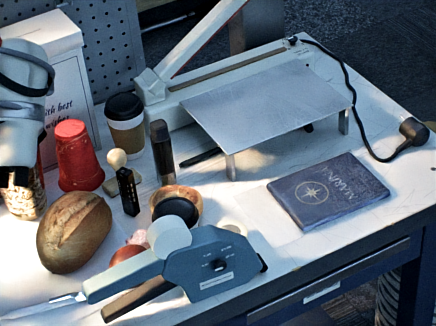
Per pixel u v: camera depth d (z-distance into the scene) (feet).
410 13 11.294
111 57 4.877
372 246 4.020
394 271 6.052
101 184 4.335
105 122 4.846
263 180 4.325
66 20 4.235
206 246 3.518
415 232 4.396
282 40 5.007
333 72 5.056
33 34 4.152
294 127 4.316
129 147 4.462
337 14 11.426
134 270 3.461
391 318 6.381
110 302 3.619
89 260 3.972
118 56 4.897
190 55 4.555
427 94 9.790
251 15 5.356
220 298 3.719
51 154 4.473
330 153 4.452
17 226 4.203
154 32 11.449
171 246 3.457
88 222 3.850
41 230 3.851
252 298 3.784
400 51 10.567
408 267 4.738
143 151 4.566
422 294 4.788
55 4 4.498
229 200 4.226
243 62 4.828
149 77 4.550
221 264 3.561
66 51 4.162
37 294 3.826
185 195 4.149
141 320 3.656
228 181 4.342
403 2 11.546
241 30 5.414
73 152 4.211
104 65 4.884
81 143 4.206
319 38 10.969
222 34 11.253
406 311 4.957
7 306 3.782
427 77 10.065
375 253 4.163
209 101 4.563
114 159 4.202
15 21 4.449
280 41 4.999
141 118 4.396
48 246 3.815
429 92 9.818
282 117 4.392
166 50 11.049
